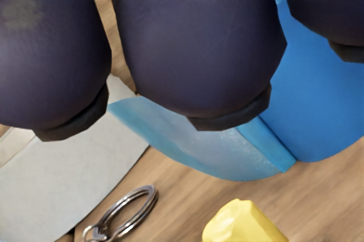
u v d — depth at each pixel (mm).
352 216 207
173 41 67
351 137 239
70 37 70
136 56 70
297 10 66
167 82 69
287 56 230
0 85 69
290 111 240
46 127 74
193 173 323
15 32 68
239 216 164
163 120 269
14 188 376
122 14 72
